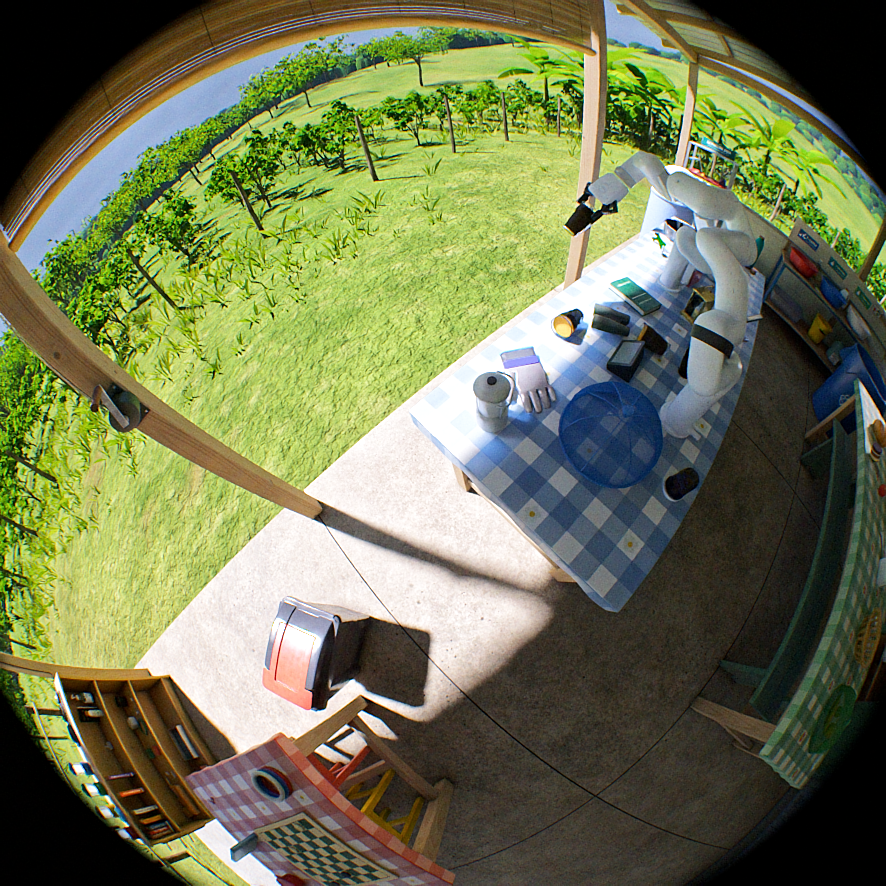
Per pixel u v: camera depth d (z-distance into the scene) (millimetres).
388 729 1067
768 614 928
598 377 864
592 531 685
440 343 2027
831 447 913
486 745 987
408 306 2246
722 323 414
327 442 1779
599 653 1115
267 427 1942
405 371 1962
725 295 407
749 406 1484
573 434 798
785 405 1424
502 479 774
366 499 1596
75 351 313
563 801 746
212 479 1834
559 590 1279
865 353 678
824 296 976
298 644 868
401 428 1749
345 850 298
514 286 2209
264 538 1568
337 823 370
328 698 840
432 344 2033
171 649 1273
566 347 926
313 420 1902
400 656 1237
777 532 1112
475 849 622
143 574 1568
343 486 1644
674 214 1597
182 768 681
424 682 1170
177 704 1042
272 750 495
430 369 1903
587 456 696
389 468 1654
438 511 1521
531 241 2503
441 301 2222
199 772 402
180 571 1557
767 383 1527
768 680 512
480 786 870
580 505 717
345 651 1071
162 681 1074
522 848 588
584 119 837
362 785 901
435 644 1247
